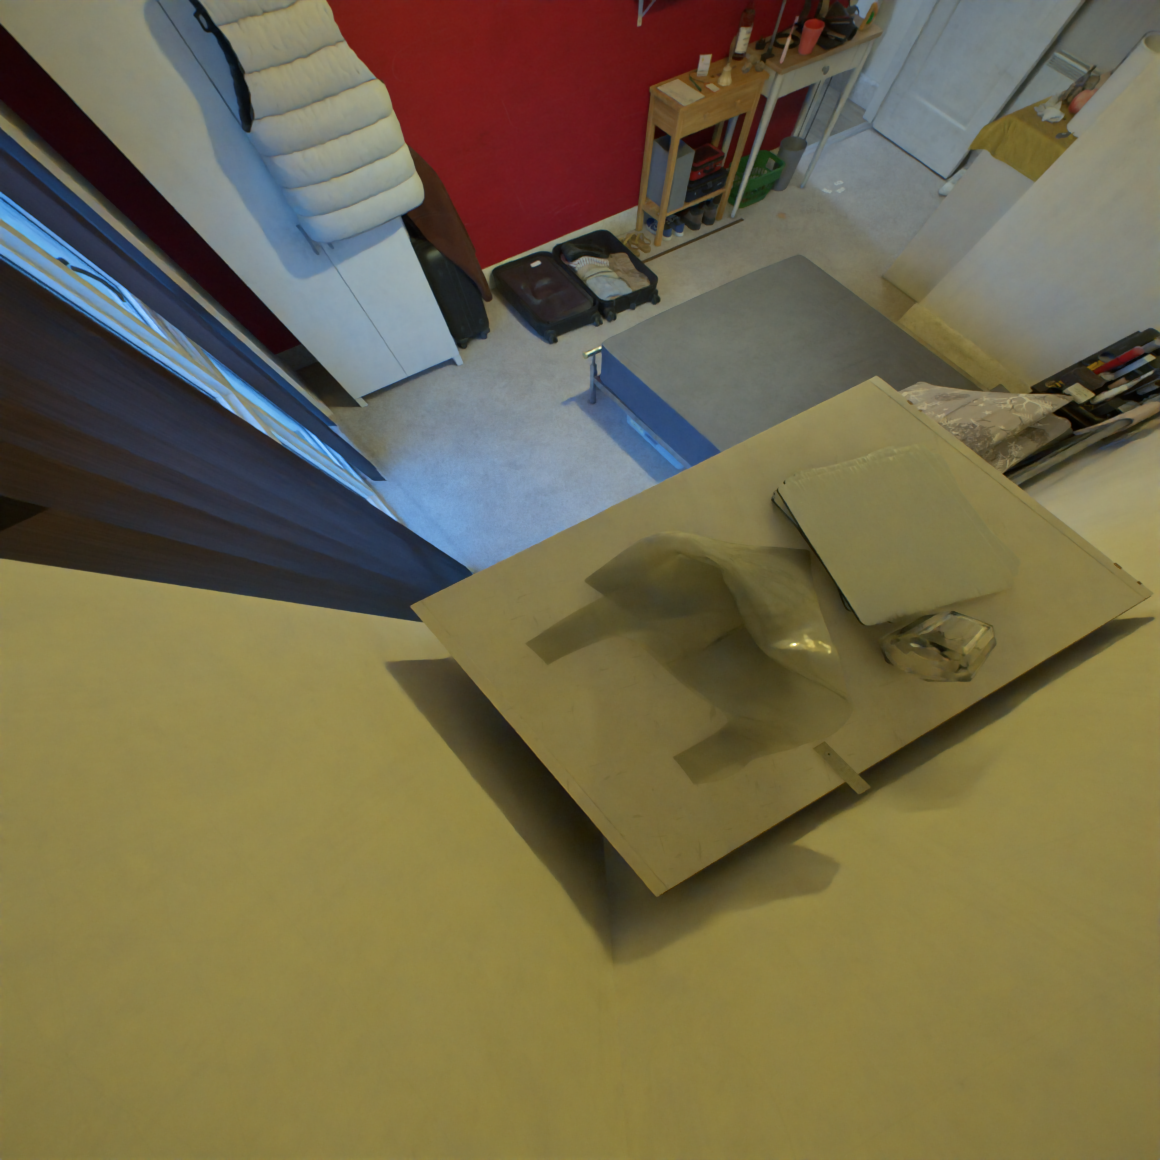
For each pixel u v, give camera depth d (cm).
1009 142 197.0
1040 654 46.5
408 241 182.8
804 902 35.1
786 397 195.8
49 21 100.6
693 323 205.4
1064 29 230.9
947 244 240.3
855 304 207.6
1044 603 47.8
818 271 212.3
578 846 54.4
